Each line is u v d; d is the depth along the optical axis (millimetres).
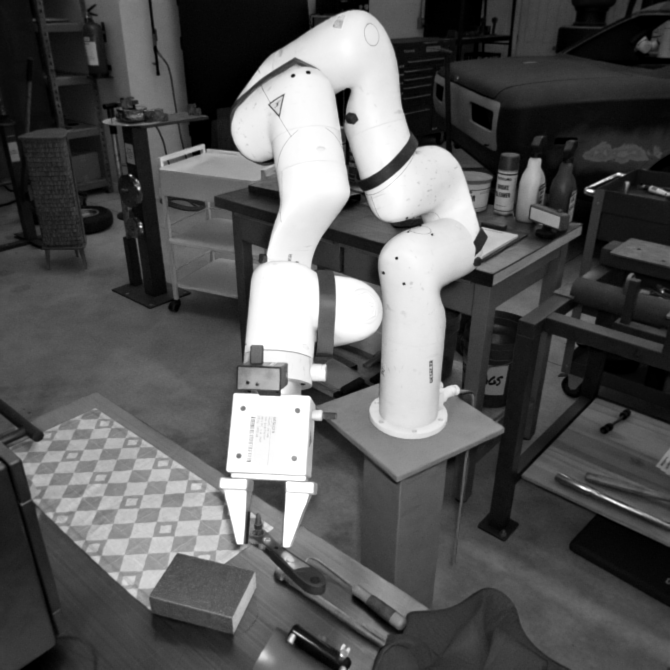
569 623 1795
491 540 2068
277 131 766
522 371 1825
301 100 754
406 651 643
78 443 1019
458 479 2182
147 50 5071
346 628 723
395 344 965
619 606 1846
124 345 3215
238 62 5512
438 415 1053
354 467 2387
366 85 852
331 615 738
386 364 996
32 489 890
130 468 965
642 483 1990
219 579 748
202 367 3027
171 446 1014
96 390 2848
